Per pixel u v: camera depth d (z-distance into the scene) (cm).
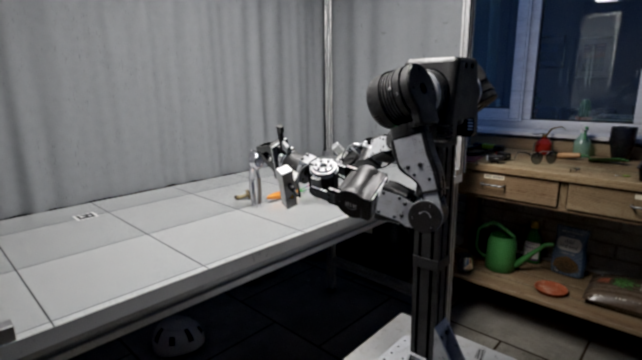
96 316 72.7
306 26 201.3
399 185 75.9
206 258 93.6
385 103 71.4
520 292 191.2
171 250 98.5
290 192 80.6
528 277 205.5
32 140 127.0
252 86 184.2
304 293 238.0
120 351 189.2
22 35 122.3
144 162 154.1
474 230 242.7
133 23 144.3
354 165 121.8
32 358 67.3
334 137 222.2
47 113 129.5
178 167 163.8
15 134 123.9
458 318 209.9
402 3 180.1
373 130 203.5
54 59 128.2
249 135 187.4
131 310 77.2
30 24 123.3
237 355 184.7
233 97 177.8
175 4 153.0
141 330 205.1
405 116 71.8
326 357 182.2
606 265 209.0
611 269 207.7
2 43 118.4
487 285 200.2
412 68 69.8
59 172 133.9
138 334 201.8
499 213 242.5
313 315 215.3
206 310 222.1
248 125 185.9
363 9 195.3
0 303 75.7
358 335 197.5
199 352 187.3
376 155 113.8
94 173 142.5
